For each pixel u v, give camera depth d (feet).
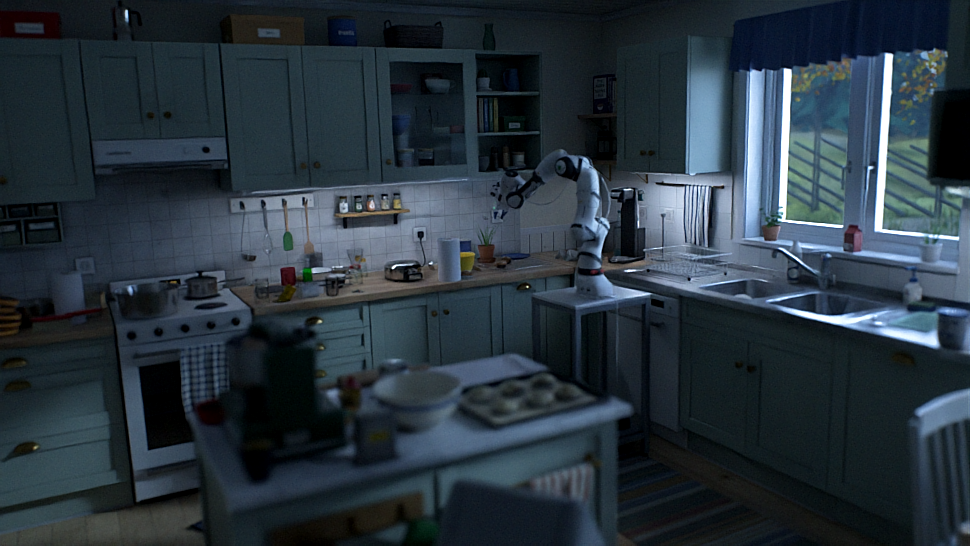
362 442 6.501
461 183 15.940
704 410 12.824
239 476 6.444
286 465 6.633
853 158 12.427
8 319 10.919
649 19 15.695
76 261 12.783
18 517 11.445
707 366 12.648
